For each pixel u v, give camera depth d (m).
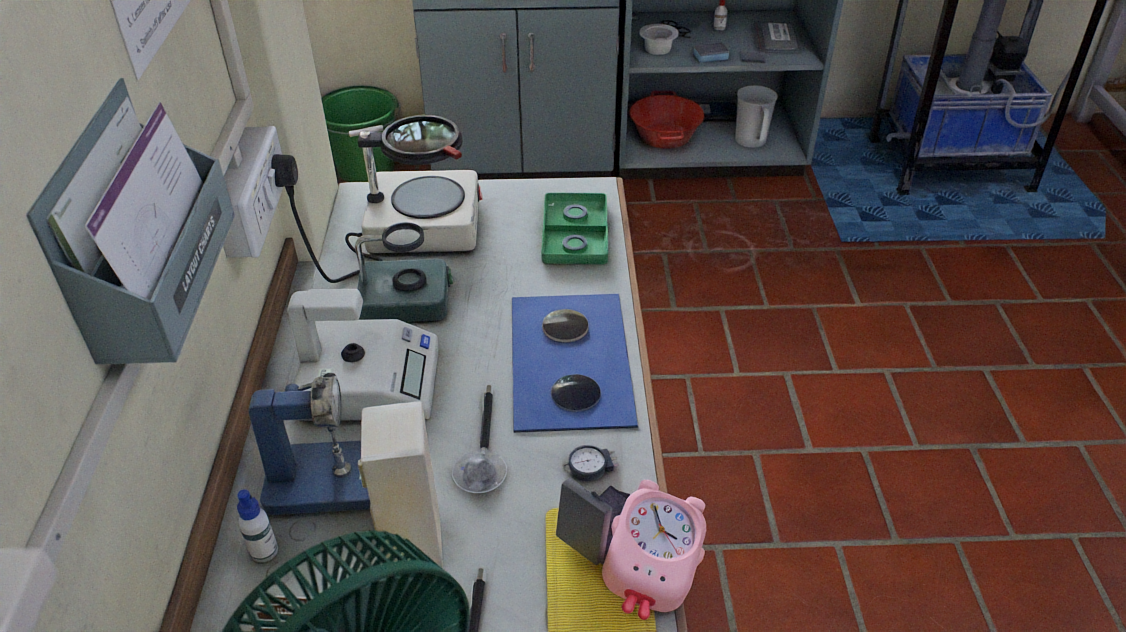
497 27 2.743
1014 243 2.912
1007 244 2.908
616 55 2.815
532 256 1.560
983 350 2.547
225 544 1.134
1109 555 2.057
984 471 2.235
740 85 3.385
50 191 0.789
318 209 1.567
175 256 0.874
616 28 2.759
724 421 2.353
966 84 3.011
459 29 2.743
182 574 1.045
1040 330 2.608
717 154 3.133
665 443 2.299
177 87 1.083
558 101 2.909
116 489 0.906
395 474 0.981
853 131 3.413
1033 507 2.154
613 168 3.231
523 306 1.458
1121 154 3.299
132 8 0.962
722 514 2.139
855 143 3.350
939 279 2.779
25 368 0.752
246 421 1.260
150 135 0.904
